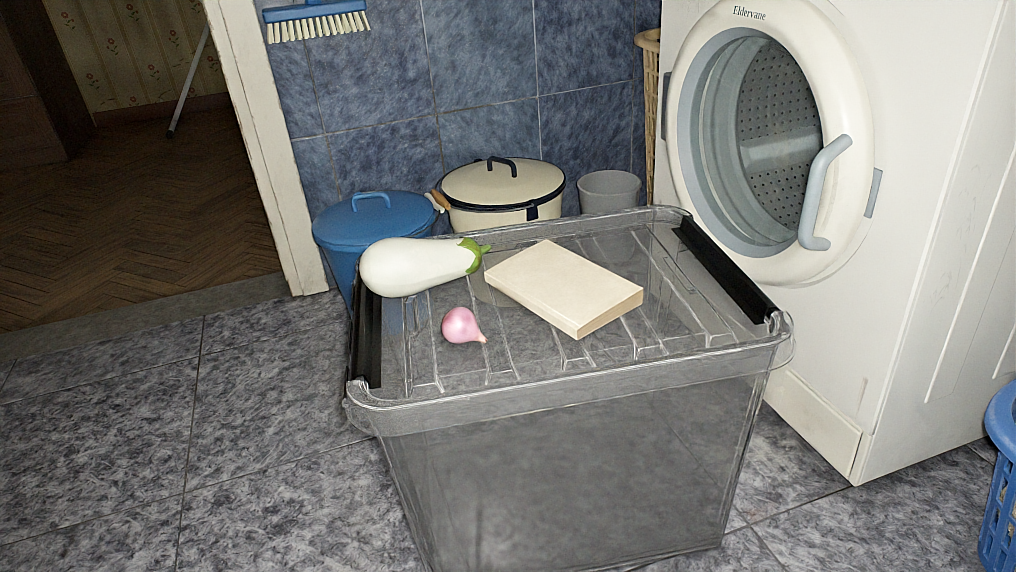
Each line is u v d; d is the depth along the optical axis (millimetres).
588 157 1662
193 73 2897
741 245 1017
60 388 1336
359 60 1366
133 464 1133
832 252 837
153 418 1234
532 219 1325
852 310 862
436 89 1449
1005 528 777
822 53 759
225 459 1126
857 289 845
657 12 1534
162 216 2072
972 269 776
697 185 1102
